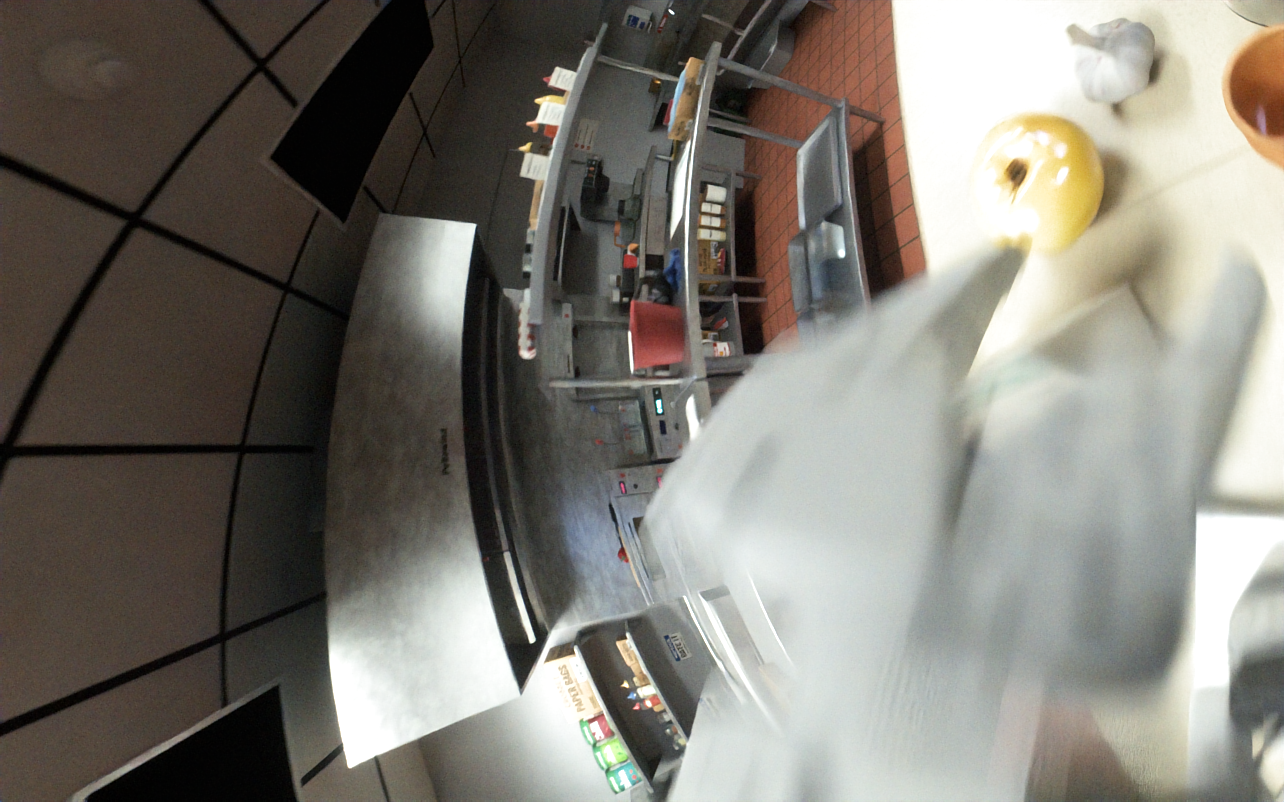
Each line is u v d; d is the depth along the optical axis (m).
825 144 1.624
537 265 0.431
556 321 1.224
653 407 1.396
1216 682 0.106
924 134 0.384
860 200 1.890
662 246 1.730
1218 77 0.268
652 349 0.734
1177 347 0.066
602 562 0.913
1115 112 0.298
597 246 1.655
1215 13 0.271
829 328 1.460
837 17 2.294
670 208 1.054
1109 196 0.295
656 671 0.782
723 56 2.604
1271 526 0.213
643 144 2.133
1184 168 0.274
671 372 0.950
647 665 0.726
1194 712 0.098
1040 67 0.331
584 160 1.595
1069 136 0.249
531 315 0.393
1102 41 0.246
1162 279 0.274
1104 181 0.270
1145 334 0.262
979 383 0.161
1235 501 0.241
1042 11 0.337
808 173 1.672
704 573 1.250
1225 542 0.222
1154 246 0.278
